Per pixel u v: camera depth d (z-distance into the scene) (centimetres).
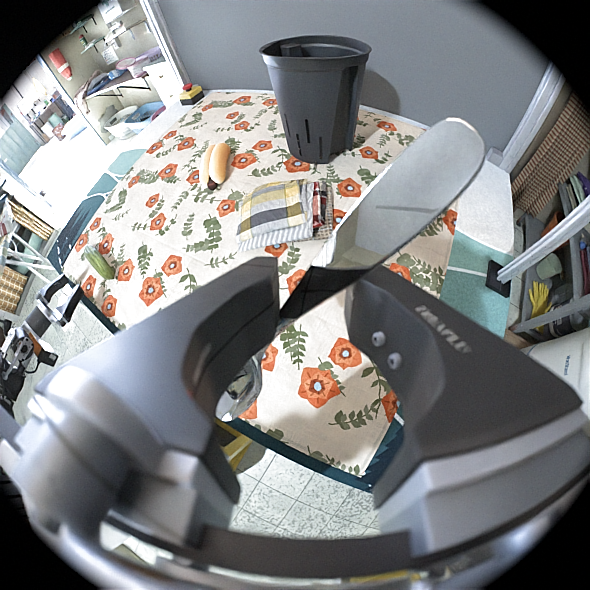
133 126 167.3
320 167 49.0
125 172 59.8
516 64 19.6
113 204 55.3
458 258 39.6
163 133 63.8
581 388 33.1
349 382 35.5
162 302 43.2
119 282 46.2
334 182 47.6
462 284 38.0
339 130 43.6
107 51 105.0
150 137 64.7
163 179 54.8
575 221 15.7
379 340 6.7
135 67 91.3
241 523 84.5
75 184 189.0
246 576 70.8
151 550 76.3
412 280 39.3
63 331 129.1
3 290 117.9
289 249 43.6
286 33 41.6
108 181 60.1
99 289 46.5
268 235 42.3
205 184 49.5
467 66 29.3
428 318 5.2
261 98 63.2
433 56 32.2
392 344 6.4
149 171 57.2
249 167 51.7
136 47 104.8
